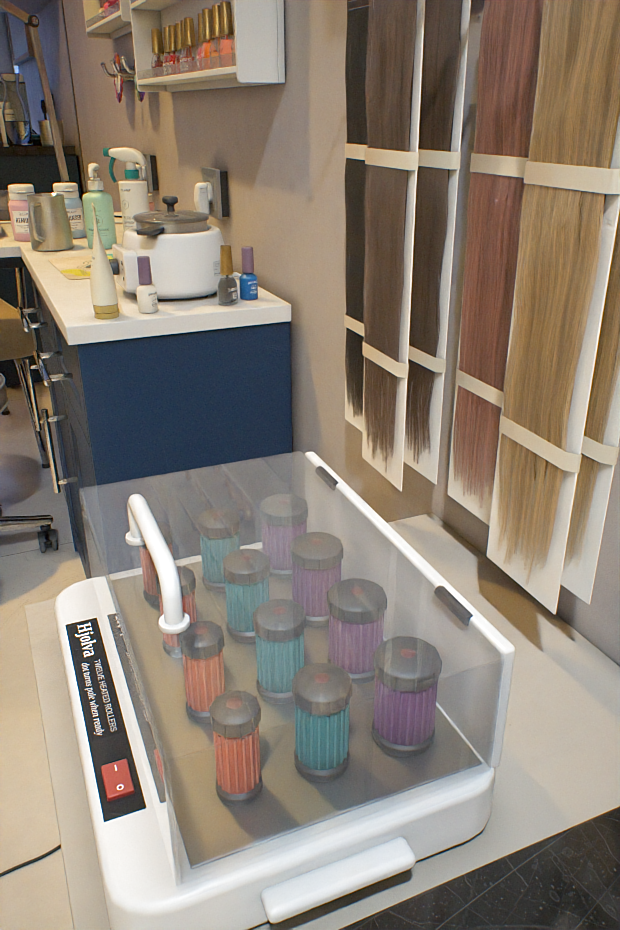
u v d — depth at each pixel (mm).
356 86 776
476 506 730
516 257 601
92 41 2252
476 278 653
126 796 454
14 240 1684
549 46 481
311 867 425
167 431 1139
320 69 950
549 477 558
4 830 1192
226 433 1180
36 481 2308
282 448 1232
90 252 1546
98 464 1114
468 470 722
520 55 557
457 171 665
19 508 2152
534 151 513
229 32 1096
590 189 471
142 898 396
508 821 498
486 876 243
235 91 1237
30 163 2801
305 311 1127
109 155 1562
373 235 727
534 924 229
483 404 681
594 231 475
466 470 729
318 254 1050
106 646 581
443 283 715
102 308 1044
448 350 793
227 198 1358
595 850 252
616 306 512
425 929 227
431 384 758
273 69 1035
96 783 463
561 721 579
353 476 1070
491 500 705
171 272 1116
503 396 593
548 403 542
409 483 922
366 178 721
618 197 459
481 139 616
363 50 751
